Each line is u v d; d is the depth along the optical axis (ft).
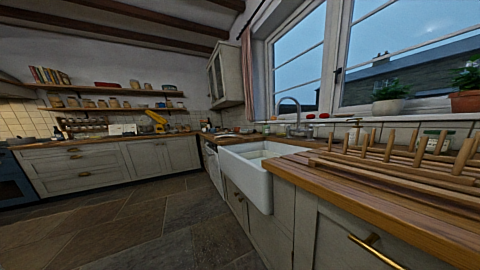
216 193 4.953
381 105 1.963
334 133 2.570
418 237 0.513
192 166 6.813
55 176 4.671
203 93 8.069
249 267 2.395
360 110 2.617
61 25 4.598
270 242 1.872
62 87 5.099
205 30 5.247
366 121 2.068
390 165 0.887
